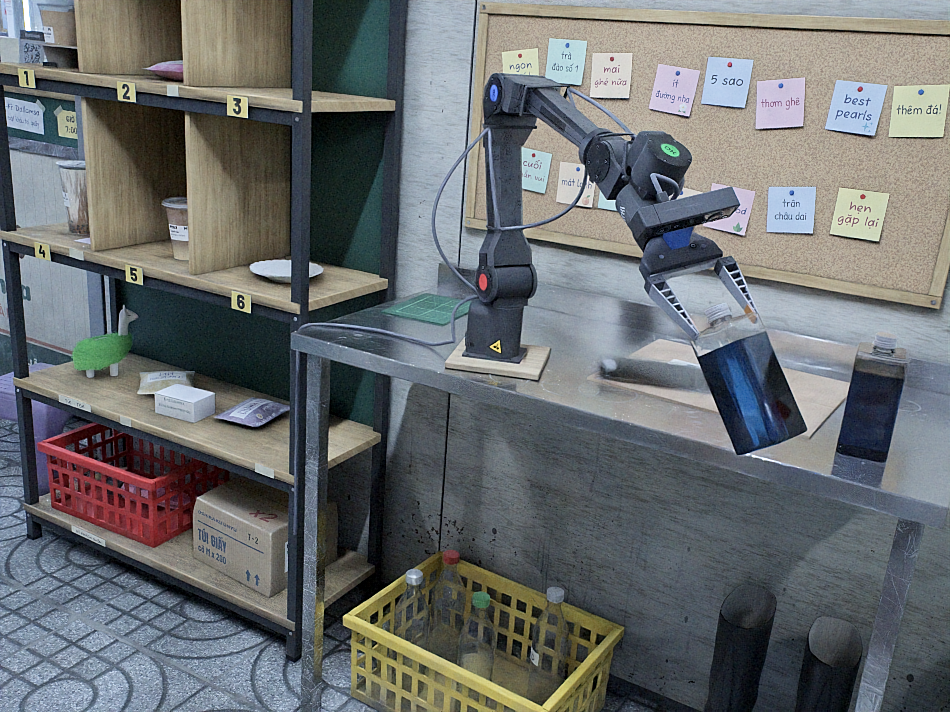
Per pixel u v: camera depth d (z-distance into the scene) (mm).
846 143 1506
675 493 1819
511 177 1439
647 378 1468
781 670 1795
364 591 2283
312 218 2079
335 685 1945
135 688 1897
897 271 1513
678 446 1270
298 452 1852
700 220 1066
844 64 1481
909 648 1662
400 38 1845
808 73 1510
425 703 1801
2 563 2295
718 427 1306
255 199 2004
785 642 1777
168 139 2141
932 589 1617
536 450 1958
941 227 1467
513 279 1450
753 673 1666
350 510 2272
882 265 1522
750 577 1782
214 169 1884
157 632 2074
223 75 1852
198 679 1935
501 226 1440
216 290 1853
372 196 1982
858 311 1569
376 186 1971
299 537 1918
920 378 1531
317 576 1728
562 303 1828
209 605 2184
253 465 1920
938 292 1486
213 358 2348
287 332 2200
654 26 1615
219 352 2332
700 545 1818
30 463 2344
